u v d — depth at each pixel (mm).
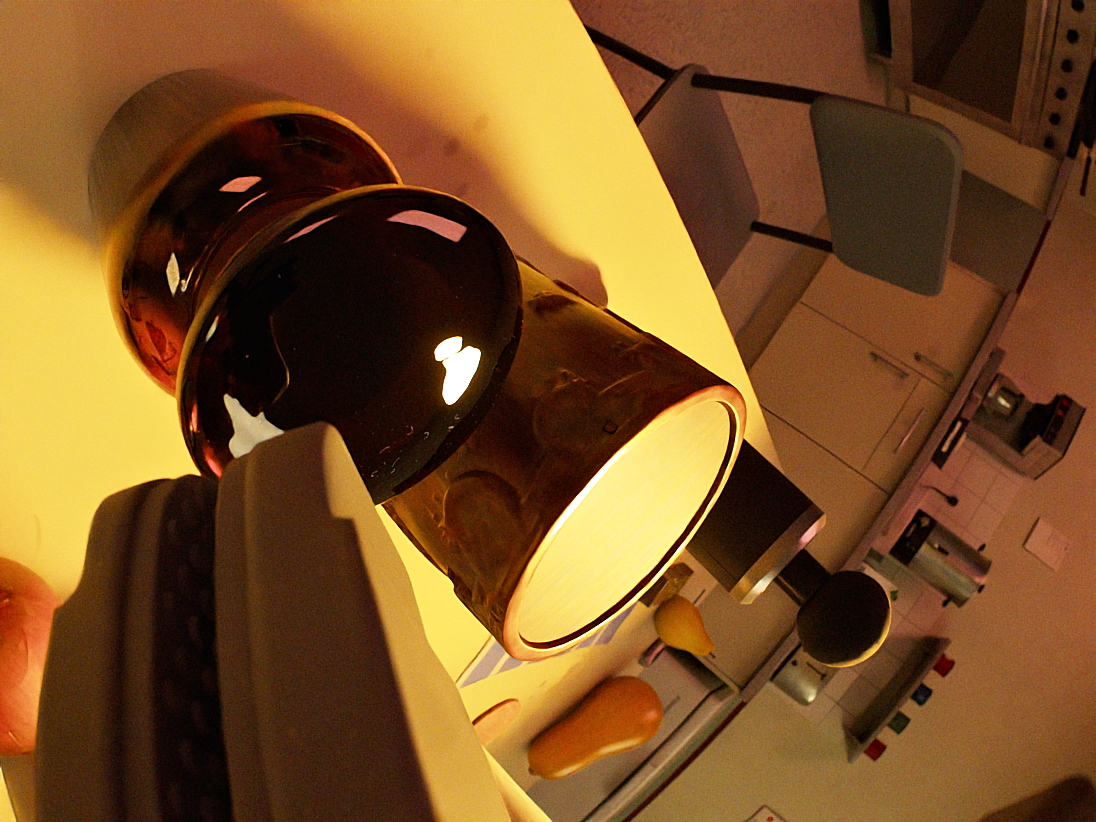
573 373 145
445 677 62
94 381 171
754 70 1538
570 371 147
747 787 2220
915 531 1969
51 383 159
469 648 488
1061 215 2329
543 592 150
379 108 197
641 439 135
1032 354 2253
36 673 134
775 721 2282
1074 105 1305
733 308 2248
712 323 468
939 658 1899
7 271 131
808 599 275
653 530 181
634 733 804
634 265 355
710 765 2326
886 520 1837
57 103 118
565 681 745
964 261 2533
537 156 260
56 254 141
